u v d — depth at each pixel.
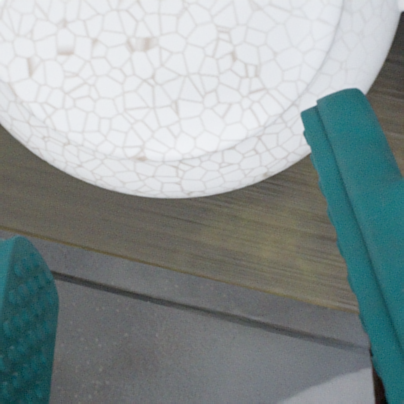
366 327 0.123
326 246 0.352
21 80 0.267
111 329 1.251
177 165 0.273
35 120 0.275
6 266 0.175
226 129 0.264
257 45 0.255
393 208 0.138
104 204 0.358
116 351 1.259
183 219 0.356
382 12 0.263
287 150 0.276
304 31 0.254
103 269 1.231
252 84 0.259
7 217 0.364
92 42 0.260
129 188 0.287
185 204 0.355
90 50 0.261
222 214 0.354
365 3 0.259
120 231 0.360
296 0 0.252
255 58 0.257
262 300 1.216
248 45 0.256
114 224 0.360
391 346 0.118
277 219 0.352
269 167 0.280
